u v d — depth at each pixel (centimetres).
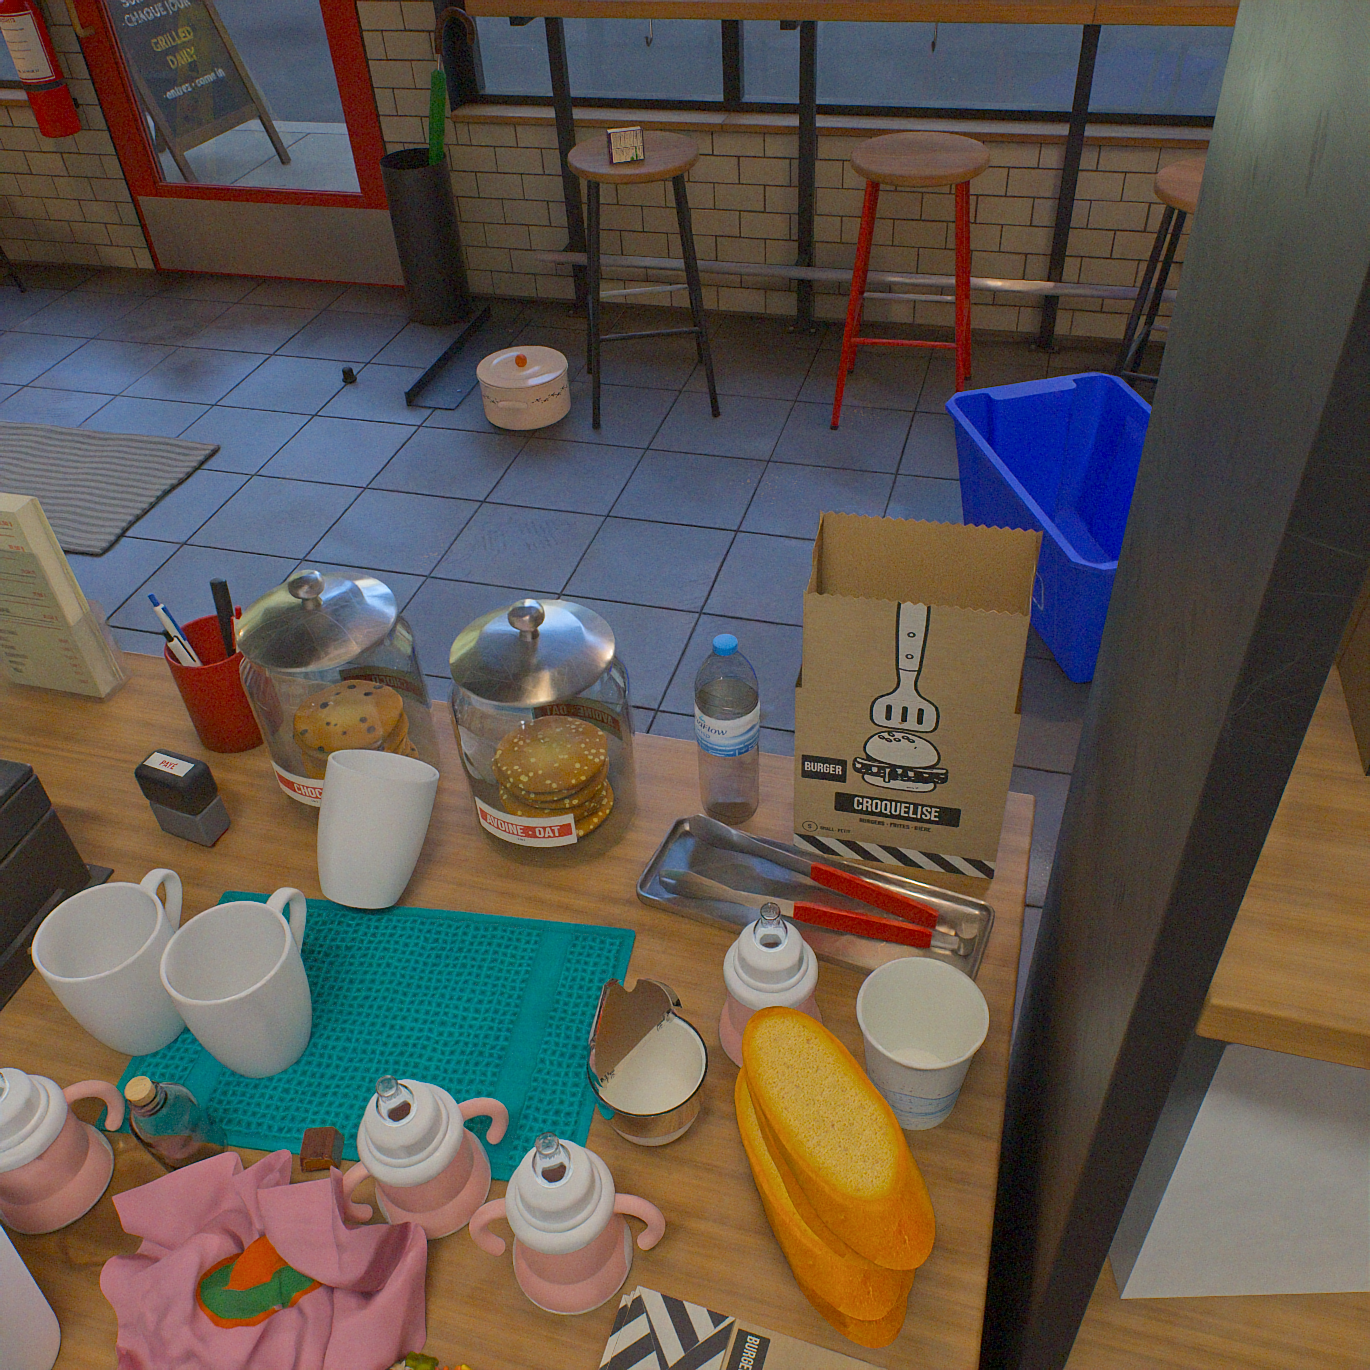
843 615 81.8
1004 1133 115.3
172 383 370.9
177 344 391.7
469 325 380.7
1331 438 31.5
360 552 296.9
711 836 97.7
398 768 97.2
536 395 330.8
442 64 361.2
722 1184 77.5
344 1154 80.0
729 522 298.6
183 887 98.4
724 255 375.1
